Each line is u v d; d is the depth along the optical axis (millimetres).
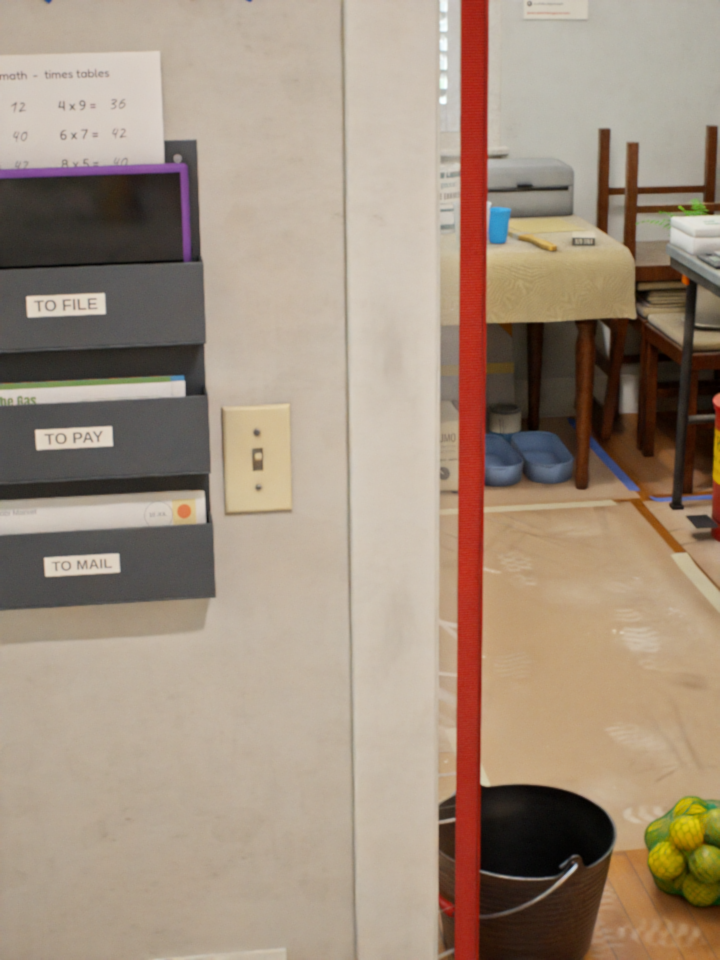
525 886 2919
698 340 5345
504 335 6067
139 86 1722
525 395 6236
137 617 1891
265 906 2020
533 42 5880
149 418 1783
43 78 1707
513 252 5171
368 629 1914
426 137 1762
